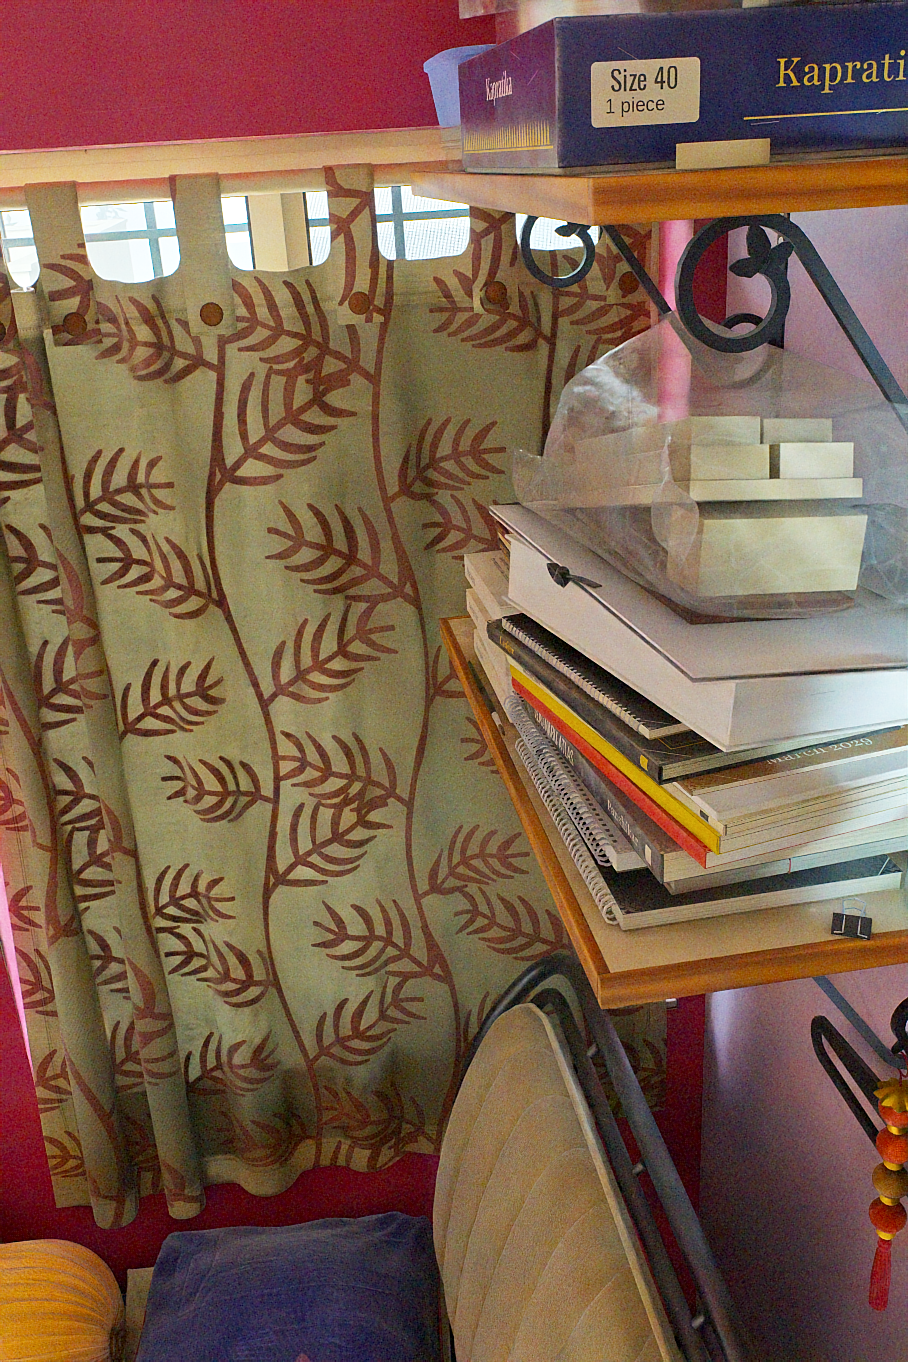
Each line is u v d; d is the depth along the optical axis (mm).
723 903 848
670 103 688
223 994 1556
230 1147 1670
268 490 1382
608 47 672
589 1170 1221
